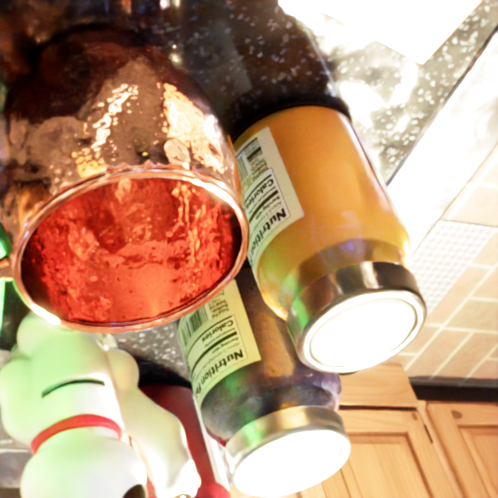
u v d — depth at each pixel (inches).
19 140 13.25
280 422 18.20
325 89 17.46
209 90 16.77
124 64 13.68
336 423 18.66
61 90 13.33
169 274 15.66
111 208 16.57
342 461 19.37
